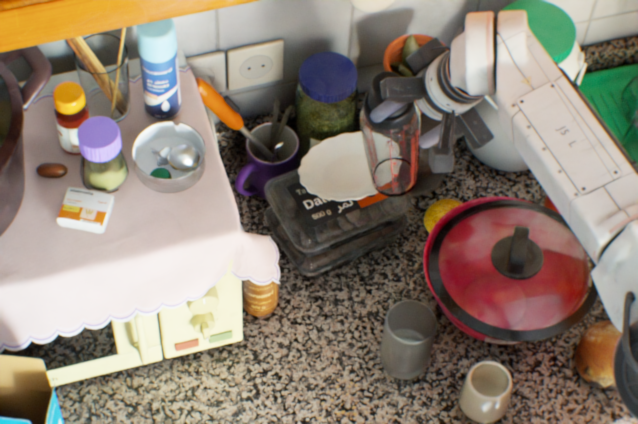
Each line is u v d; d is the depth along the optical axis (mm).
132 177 1661
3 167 1495
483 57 1339
